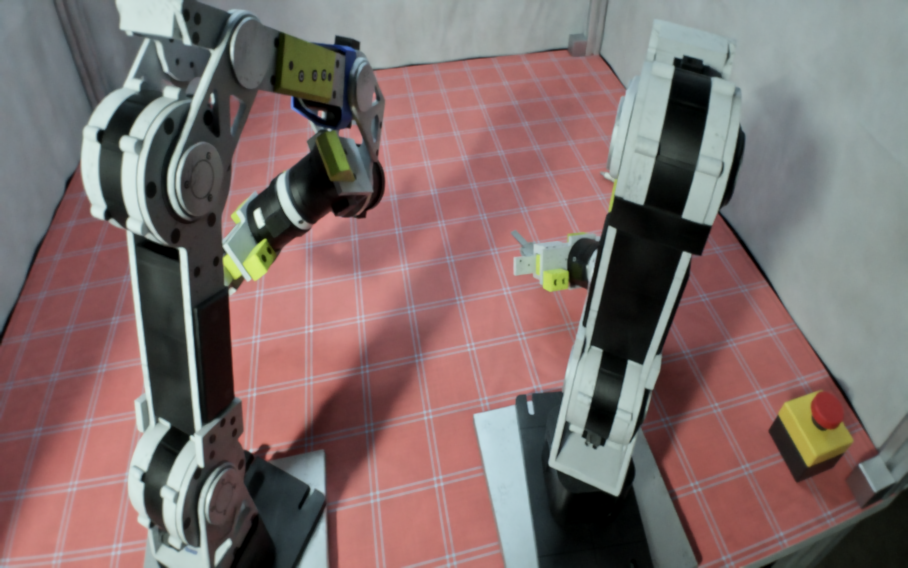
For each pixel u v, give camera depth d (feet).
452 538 1.875
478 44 4.211
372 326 2.484
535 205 3.073
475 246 2.845
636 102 0.987
